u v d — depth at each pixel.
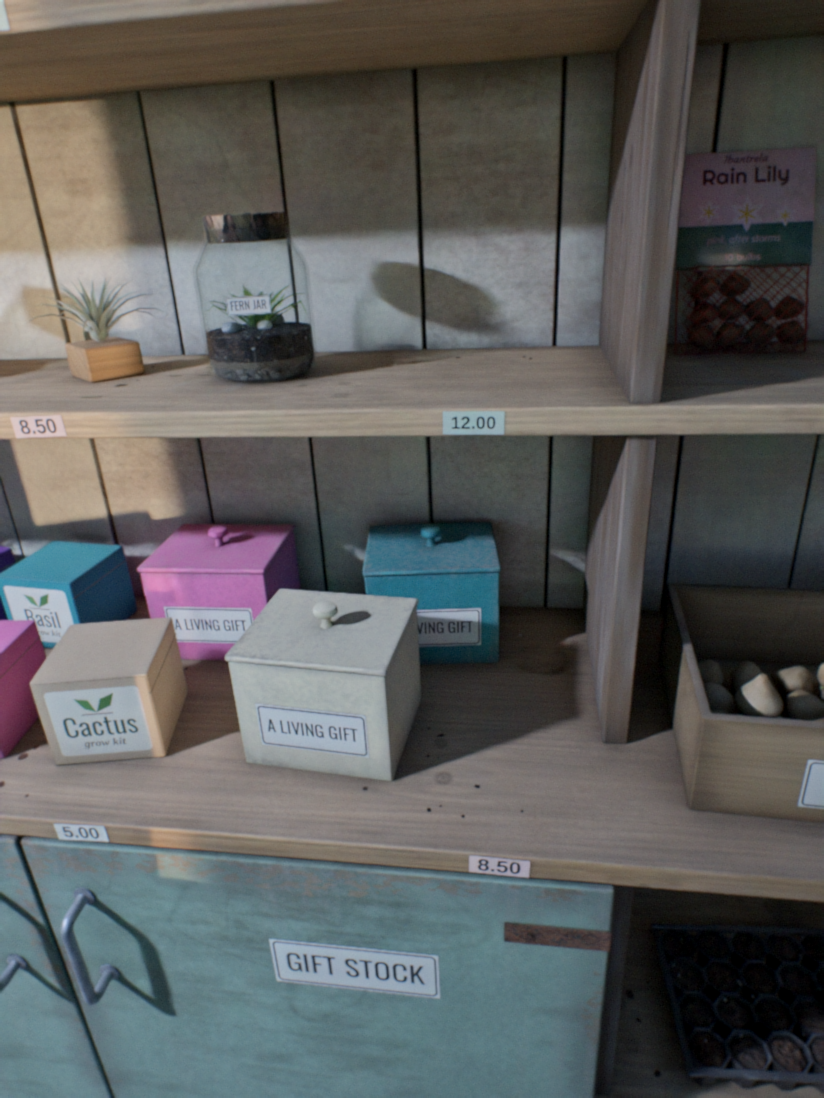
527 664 0.852
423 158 0.773
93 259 0.868
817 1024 0.811
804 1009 0.827
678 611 0.751
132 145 0.808
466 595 0.820
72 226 0.855
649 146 0.508
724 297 0.785
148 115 0.791
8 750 0.748
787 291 0.774
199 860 0.655
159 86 0.756
